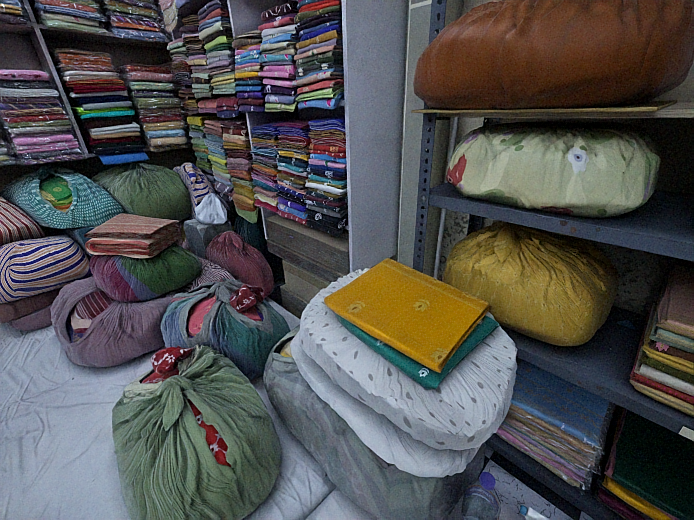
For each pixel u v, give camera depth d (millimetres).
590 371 758
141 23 1753
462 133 1151
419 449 654
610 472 813
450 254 974
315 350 769
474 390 626
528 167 674
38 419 1173
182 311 1279
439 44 637
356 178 1214
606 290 791
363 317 729
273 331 1294
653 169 612
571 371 760
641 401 684
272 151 1477
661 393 669
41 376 1358
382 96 1185
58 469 1012
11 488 970
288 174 1437
